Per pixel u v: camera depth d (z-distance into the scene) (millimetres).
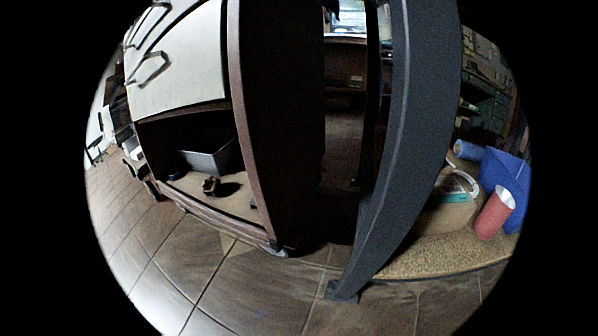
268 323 246
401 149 89
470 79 911
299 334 223
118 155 1194
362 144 587
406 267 182
